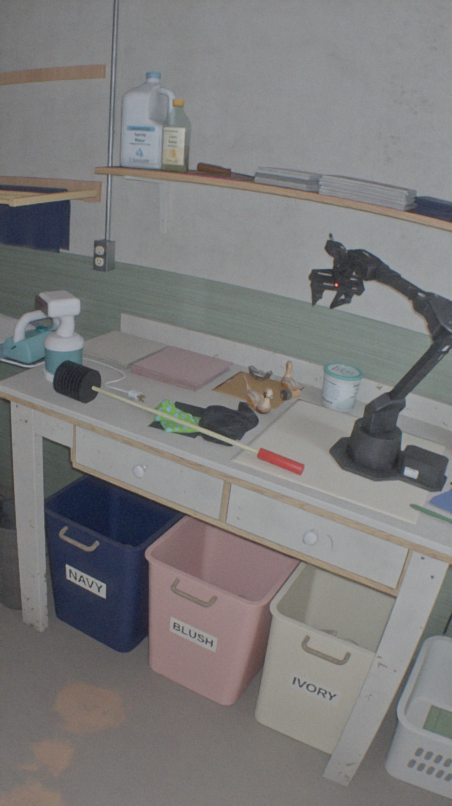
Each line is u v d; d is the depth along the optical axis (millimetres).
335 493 1337
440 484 1353
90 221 2184
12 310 2562
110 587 1973
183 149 1680
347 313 1757
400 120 1446
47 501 2055
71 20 1908
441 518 1236
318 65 1517
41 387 1786
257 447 1514
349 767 1538
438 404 1647
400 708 1514
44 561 2049
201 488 1531
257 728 1796
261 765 1667
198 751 1721
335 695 1588
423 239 1540
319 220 1706
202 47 1694
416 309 1201
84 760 1683
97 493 2281
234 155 1784
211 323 2046
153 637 1946
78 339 1786
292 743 1736
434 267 1549
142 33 1785
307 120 1607
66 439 1747
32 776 1619
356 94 1490
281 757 1690
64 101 2058
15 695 1894
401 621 1310
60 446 2662
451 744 1376
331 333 1810
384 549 1285
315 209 1701
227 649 1770
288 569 1777
